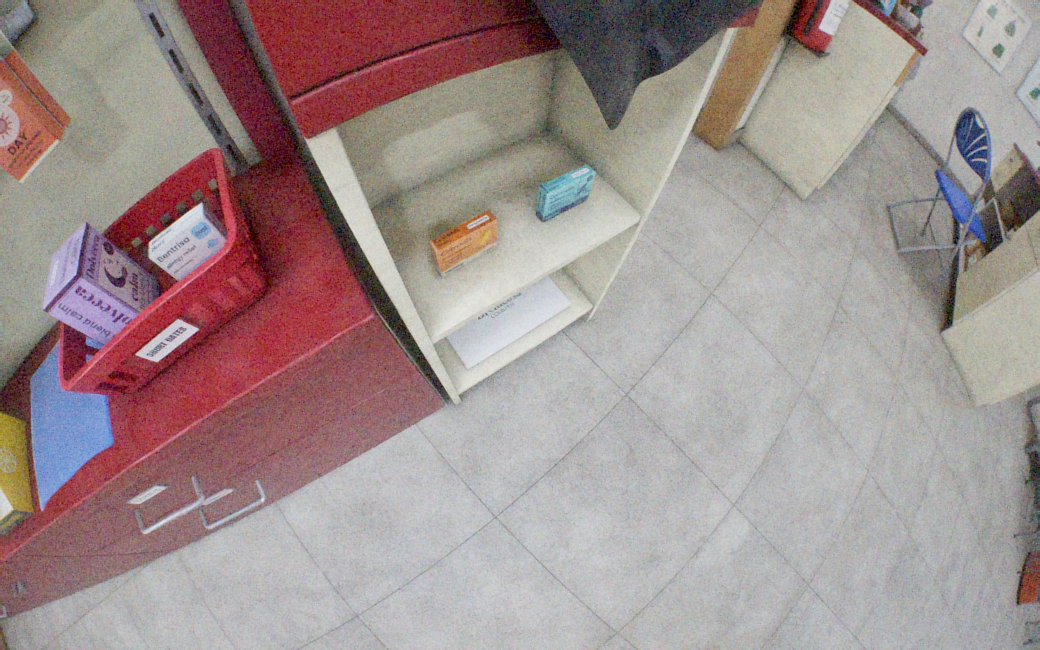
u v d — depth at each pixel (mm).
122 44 177
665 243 1093
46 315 282
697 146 1323
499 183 599
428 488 794
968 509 486
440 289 510
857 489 689
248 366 284
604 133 534
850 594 526
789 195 1218
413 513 766
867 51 604
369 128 455
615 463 810
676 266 1055
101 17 138
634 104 445
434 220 565
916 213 1249
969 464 584
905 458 694
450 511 769
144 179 305
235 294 281
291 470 563
